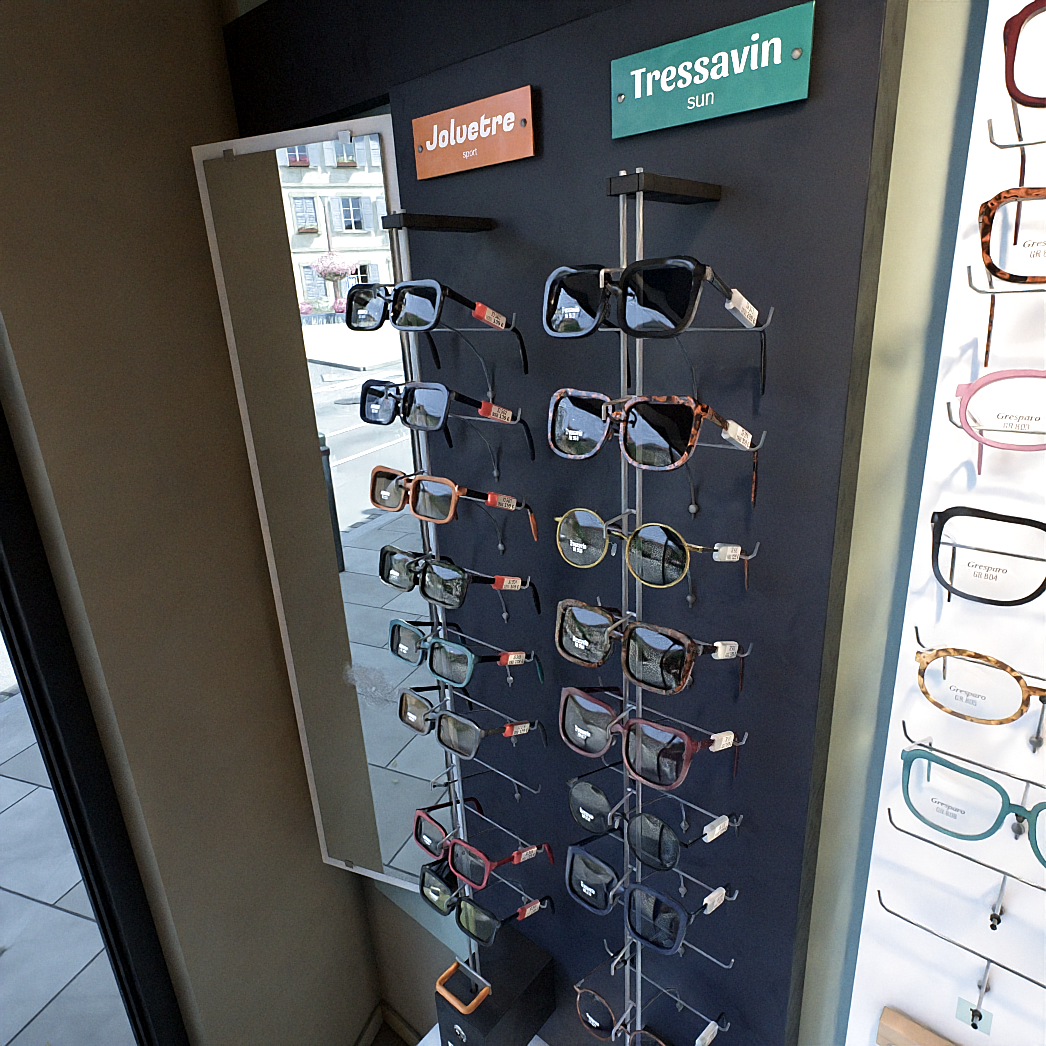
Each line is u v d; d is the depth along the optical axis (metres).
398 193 0.858
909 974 0.644
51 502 0.883
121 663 0.987
